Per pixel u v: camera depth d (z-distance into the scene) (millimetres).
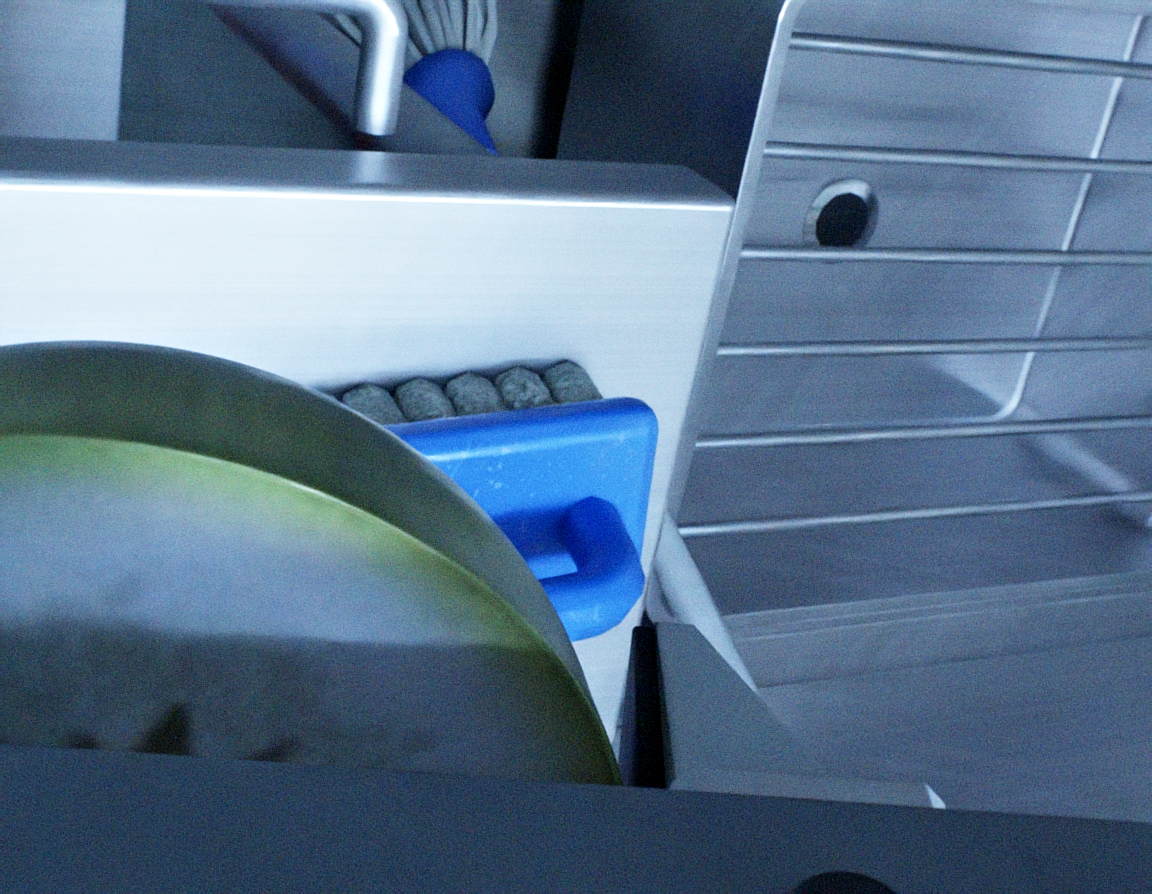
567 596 435
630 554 457
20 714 118
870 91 1423
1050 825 94
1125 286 1554
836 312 1521
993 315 1611
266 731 120
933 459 1574
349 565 112
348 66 678
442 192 464
